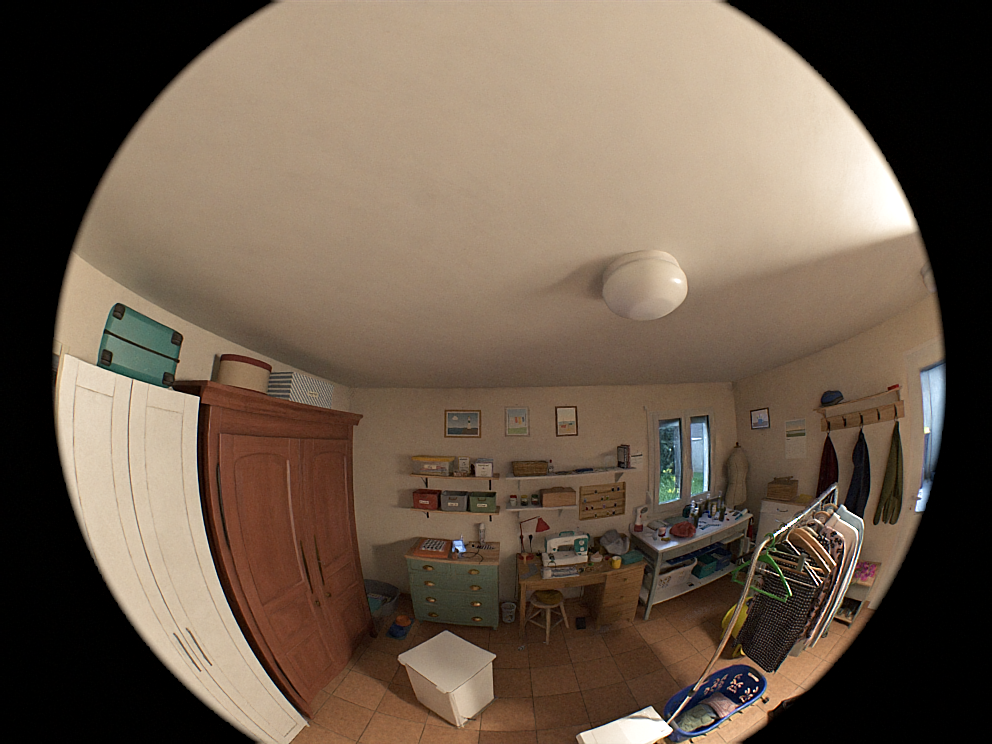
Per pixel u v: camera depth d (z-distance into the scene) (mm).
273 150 198
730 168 231
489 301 859
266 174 239
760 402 1893
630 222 460
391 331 1086
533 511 2192
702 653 622
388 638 1228
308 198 342
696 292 701
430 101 208
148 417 242
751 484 1847
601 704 502
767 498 1410
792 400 1413
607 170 335
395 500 2237
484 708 570
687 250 510
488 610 1559
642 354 1433
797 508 970
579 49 113
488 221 493
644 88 151
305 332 1014
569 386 2464
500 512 2199
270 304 715
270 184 267
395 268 643
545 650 1206
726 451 2214
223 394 604
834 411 851
